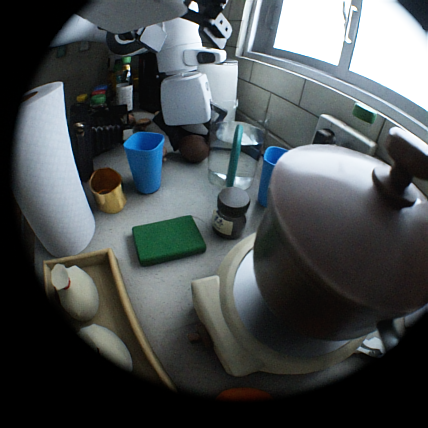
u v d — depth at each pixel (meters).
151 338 0.169
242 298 0.179
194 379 0.134
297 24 0.496
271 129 0.556
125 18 0.112
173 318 0.201
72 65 1.309
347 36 0.346
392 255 0.074
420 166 0.080
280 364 0.119
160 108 0.667
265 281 0.120
